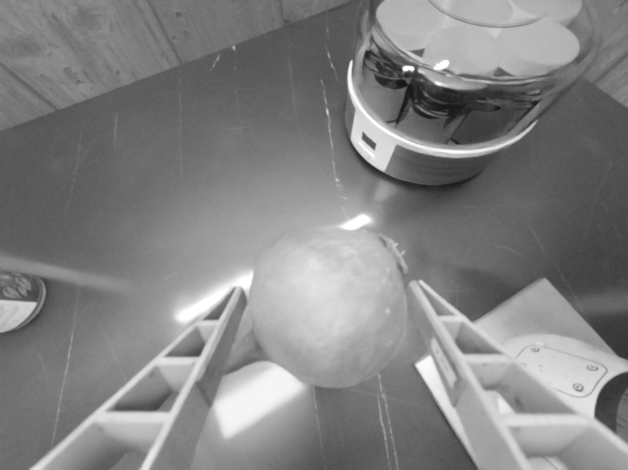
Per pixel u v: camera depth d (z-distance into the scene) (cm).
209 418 23.3
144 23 35.7
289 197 31.9
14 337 26.6
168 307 27.2
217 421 23.2
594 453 5.1
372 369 8.7
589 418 5.1
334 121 36.4
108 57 36.9
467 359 6.5
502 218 29.9
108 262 29.4
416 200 31.2
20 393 24.6
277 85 39.6
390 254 10.1
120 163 34.8
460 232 29.4
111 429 5.8
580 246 28.3
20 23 30.2
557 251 28.2
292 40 43.7
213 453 22.3
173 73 41.5
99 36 34.5
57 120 38.3
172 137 36.3
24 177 34.4
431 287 27.1
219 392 24.1
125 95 39.9
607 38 34.3
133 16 34.6
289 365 8.5
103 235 30.7
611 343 24.6
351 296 7.7
